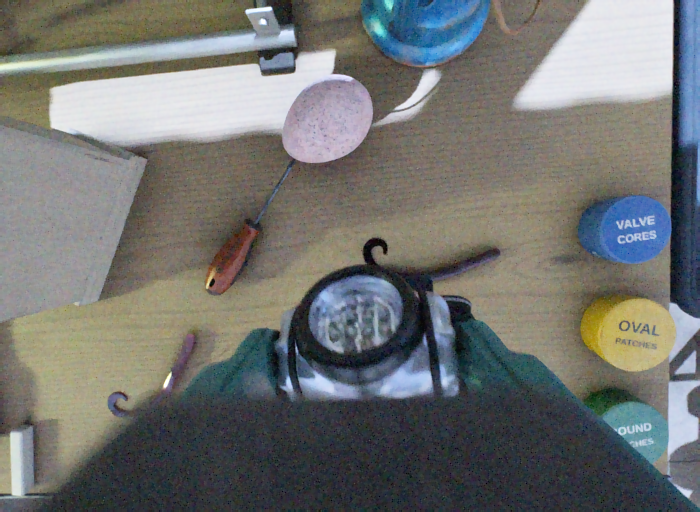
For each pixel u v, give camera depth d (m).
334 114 0.204
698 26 0.331
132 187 0.267
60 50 0.246
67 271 0.240
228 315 0.280
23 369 0.294
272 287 0.275
